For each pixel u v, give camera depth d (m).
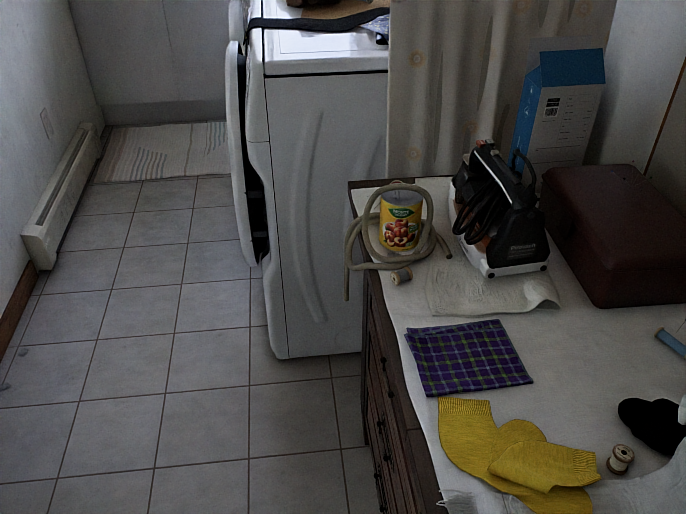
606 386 0.823
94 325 1.971
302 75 1.272
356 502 1.477
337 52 1.282
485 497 0.686
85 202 2.566
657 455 0.735
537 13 1.185
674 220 0.957
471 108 1.288
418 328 0.909
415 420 0.782
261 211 1.559
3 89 2.017
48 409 1.700
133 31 2.826
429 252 1.041
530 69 1.126
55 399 1.729
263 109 1.304
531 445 0.742
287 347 1.792
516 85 1.266
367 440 1.588
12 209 2.020
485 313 0.932
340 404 1.715
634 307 0.951
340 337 1.794
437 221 1.136
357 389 1.759
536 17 1.189
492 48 1.214
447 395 0.810
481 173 1.096
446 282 0.993
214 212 2.503
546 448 0.741
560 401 0.803
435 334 0.897
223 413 1.690
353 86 1.297
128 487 1.508
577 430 0.766
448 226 1.124
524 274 1.006
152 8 2.772
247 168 1.475
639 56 1.240
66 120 2.596
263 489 1.505
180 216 2.480
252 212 1.532
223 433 1.637
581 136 1.153
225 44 2.918
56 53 2.533
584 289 0.976
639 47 1.237
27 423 1.662
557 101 1.095
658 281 0.912
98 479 1.526
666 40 1.149
